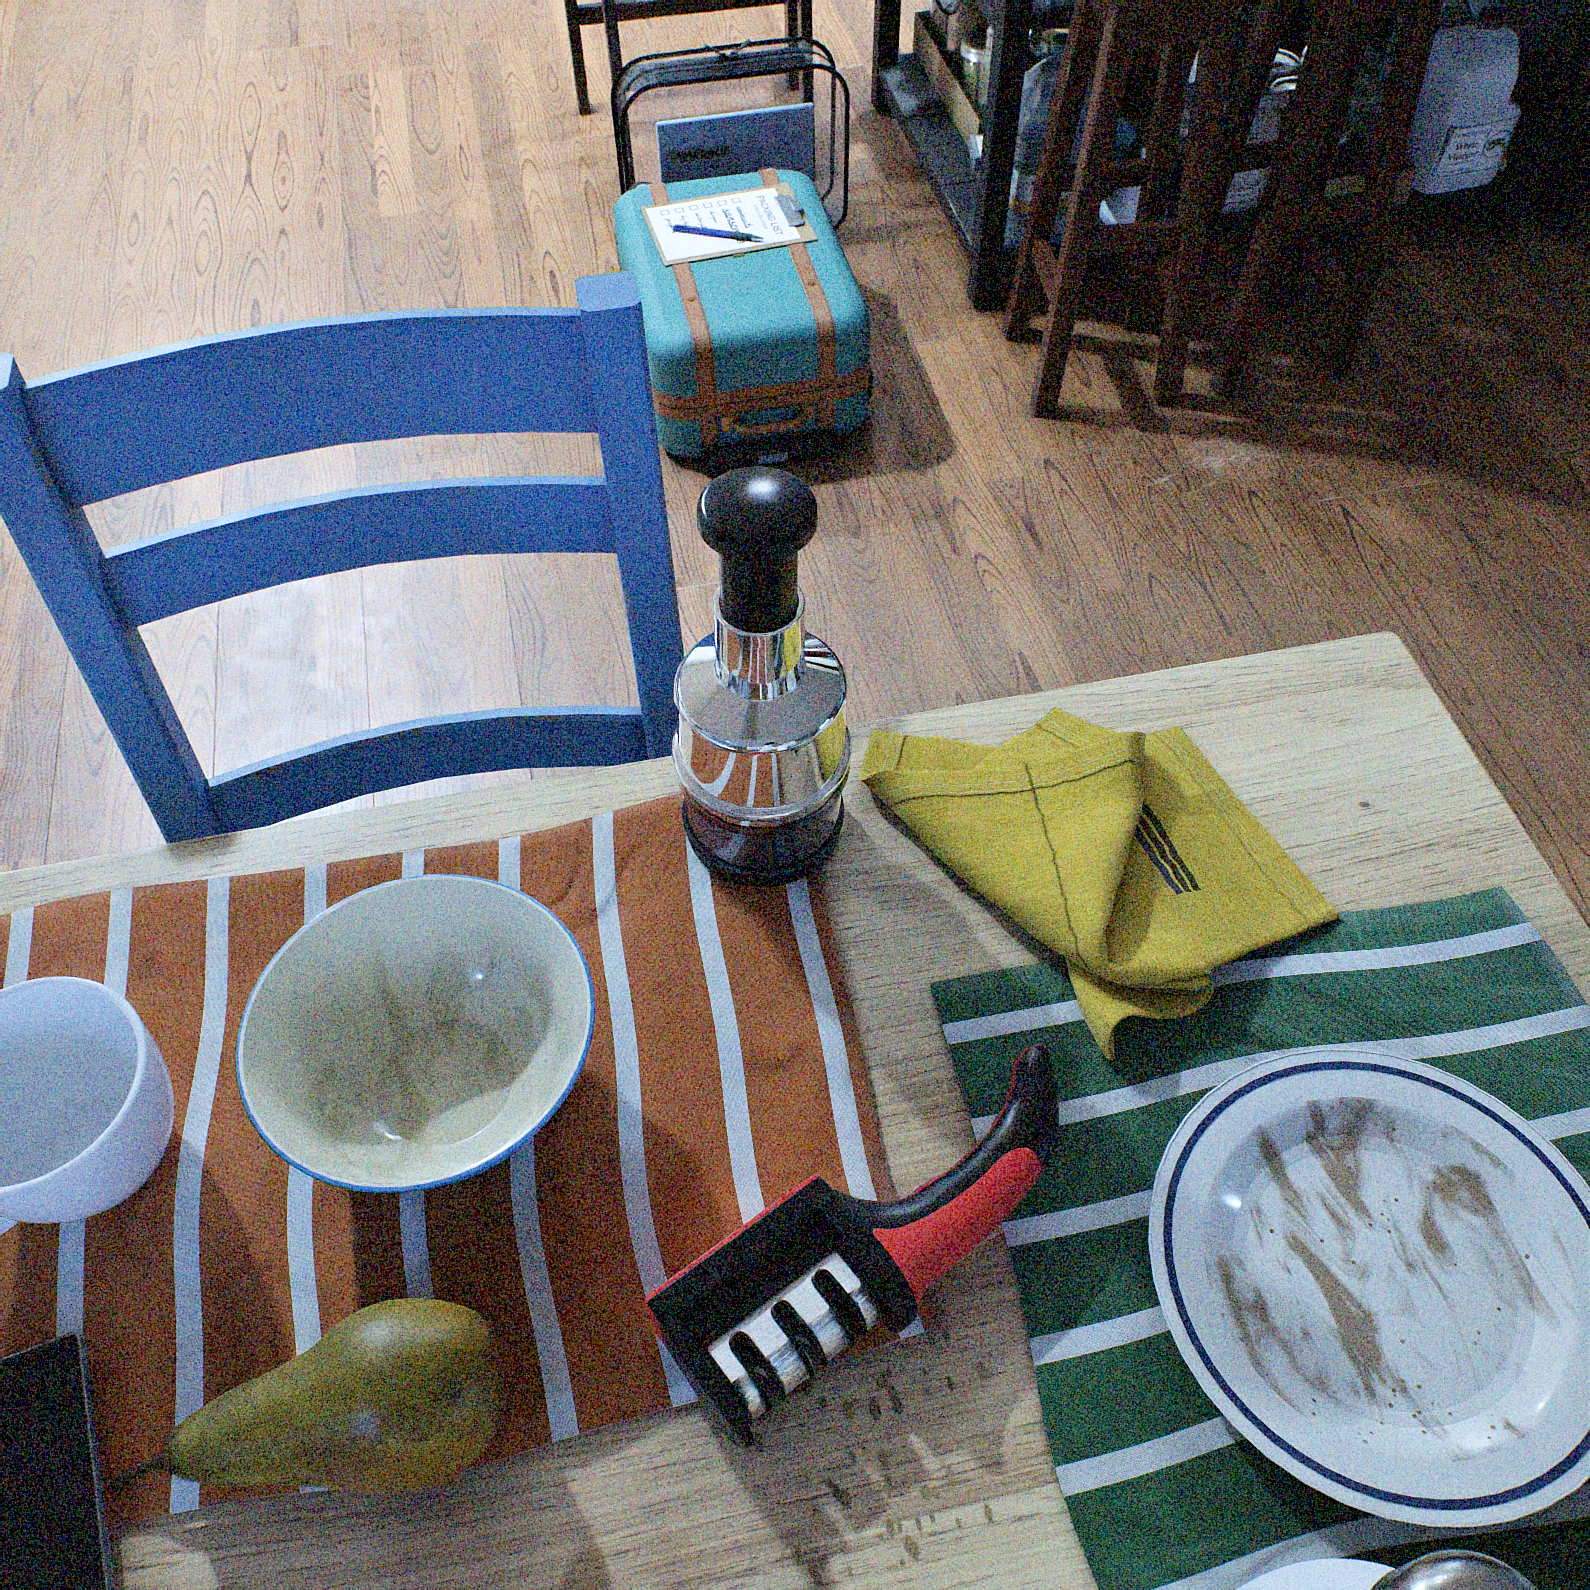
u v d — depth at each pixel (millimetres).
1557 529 2009
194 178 2580
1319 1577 379
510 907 667
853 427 2114
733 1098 672
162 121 2701
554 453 2119
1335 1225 629
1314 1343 598
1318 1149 649
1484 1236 625
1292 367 2232
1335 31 1793
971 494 2059
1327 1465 559
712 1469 578
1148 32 1759
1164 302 2289
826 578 1958
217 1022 699
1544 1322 600
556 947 656
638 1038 692
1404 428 2142
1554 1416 571
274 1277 624
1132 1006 678
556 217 2498
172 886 745
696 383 1984
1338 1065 662
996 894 721
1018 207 2222
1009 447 2121
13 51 2869
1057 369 2101
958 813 748
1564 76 2221
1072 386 2207
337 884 744
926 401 2187
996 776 767
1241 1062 682
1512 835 764
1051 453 2112
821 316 1967
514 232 2470
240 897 739
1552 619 1904
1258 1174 641
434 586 1953
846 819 772
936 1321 609
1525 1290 610
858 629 1900
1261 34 1919
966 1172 613
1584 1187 626
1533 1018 694
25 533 800
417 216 2502
